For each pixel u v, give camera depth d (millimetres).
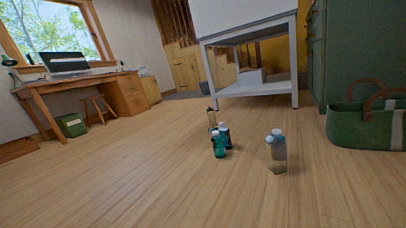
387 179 577
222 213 570
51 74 1944
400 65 755
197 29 1514
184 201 654
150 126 1740
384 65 779
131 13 3107
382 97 829
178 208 626
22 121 1828
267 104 1712
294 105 1405
